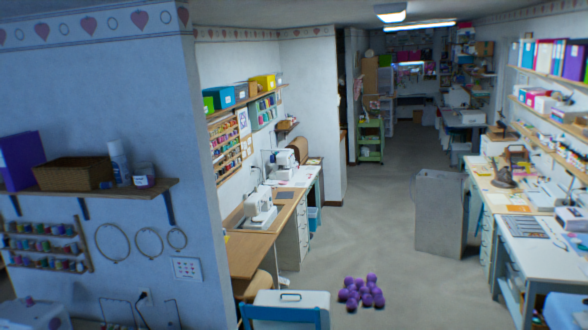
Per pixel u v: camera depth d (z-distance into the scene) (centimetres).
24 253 212.8
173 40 148.4
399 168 643.9
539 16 374.6
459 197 351.8
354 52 653.3
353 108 645.4
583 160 255.2
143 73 156.5
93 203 186.9
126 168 161.3
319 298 217.6
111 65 159.4
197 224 173.8
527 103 343.6
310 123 488.4
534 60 317.0
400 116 1005.2
